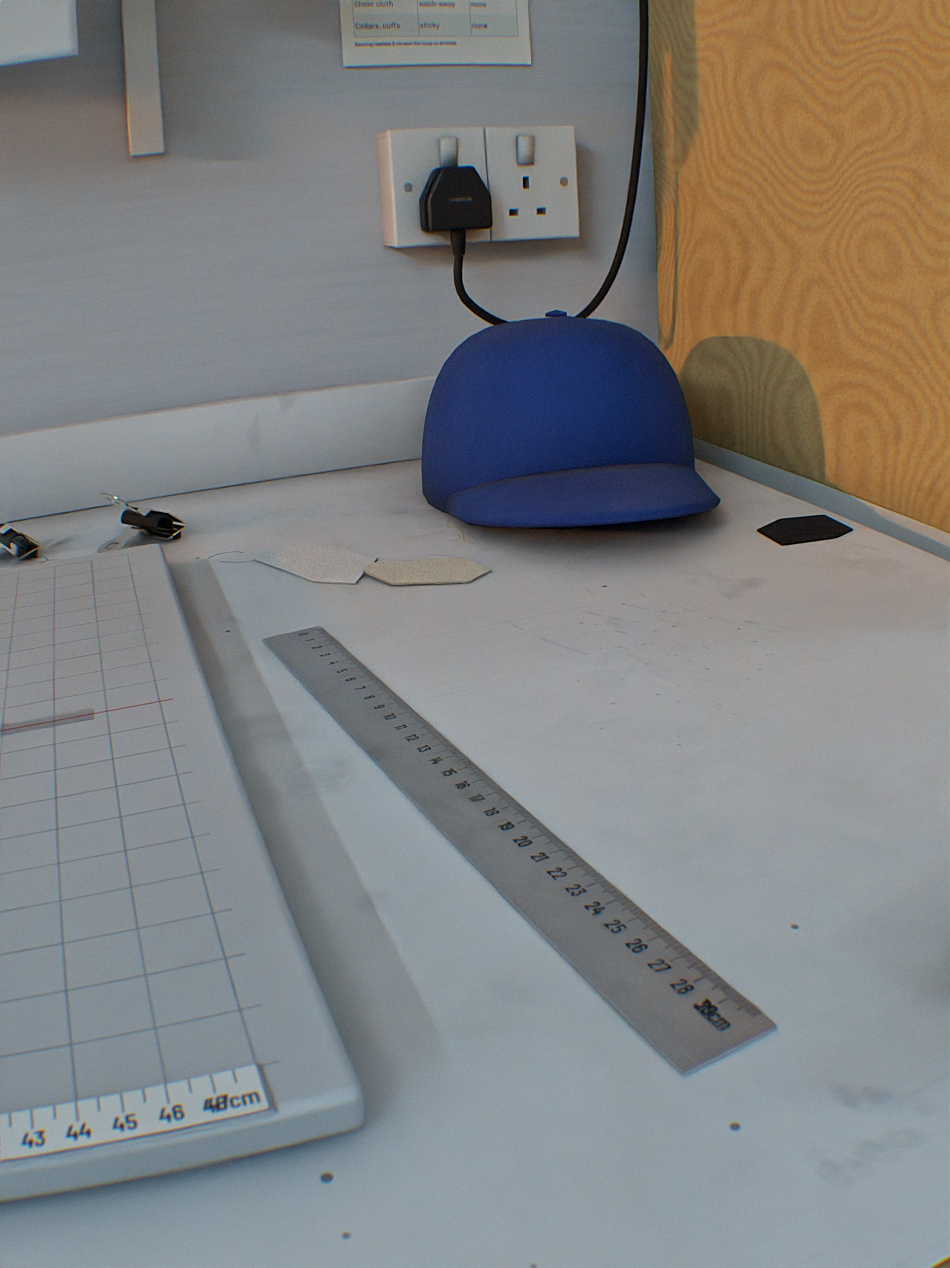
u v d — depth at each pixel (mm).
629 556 571
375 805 350
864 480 649
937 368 566
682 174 772
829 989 251
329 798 355
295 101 724
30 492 714
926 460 591
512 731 394
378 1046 244
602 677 433
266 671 455
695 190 760
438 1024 251
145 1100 206
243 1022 231
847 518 672
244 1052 222
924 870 293
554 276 836
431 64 744
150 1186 202
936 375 568
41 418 734
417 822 339
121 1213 194
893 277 584
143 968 249
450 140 733
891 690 404
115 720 380
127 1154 196
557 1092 227
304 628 499
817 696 404
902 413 603
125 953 255
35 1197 197
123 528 680
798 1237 181
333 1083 213
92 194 696
